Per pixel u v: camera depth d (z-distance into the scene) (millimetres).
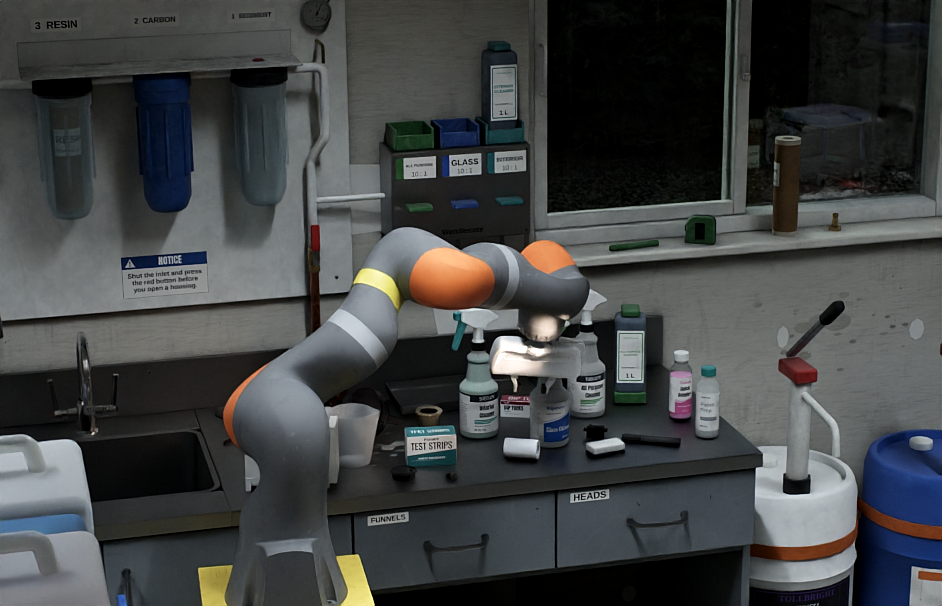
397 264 3706
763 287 4883
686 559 4711
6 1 4204
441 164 4438
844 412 5044
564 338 4116
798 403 4623
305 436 3540
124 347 4504
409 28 4466
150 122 4232
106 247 4410
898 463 4882
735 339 4904
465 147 4447
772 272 4878
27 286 4389
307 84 4424
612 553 4237
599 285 4767
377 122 4509
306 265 4543
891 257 4952
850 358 5004
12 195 4323
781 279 4890
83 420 4403
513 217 4519
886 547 4842
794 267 4890
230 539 4000
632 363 4536
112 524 3915
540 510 4163
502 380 4735
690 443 4313
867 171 11011
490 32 4518
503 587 4931
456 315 4281
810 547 4647
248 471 4060
